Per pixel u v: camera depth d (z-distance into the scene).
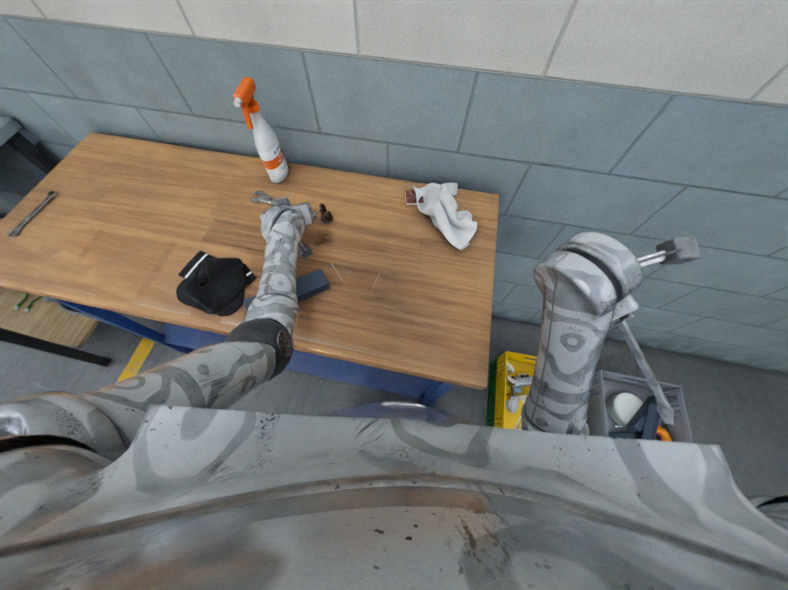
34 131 1.086
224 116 0.856
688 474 0.127
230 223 0.825
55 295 0.728
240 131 0.891
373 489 0.081
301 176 0.905
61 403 0.176
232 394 0.305
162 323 1.550
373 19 0.583
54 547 0.075
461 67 0.624
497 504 0.074
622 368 1.544
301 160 0.942
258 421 0.137
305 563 0.051
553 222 0.952
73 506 0.108
